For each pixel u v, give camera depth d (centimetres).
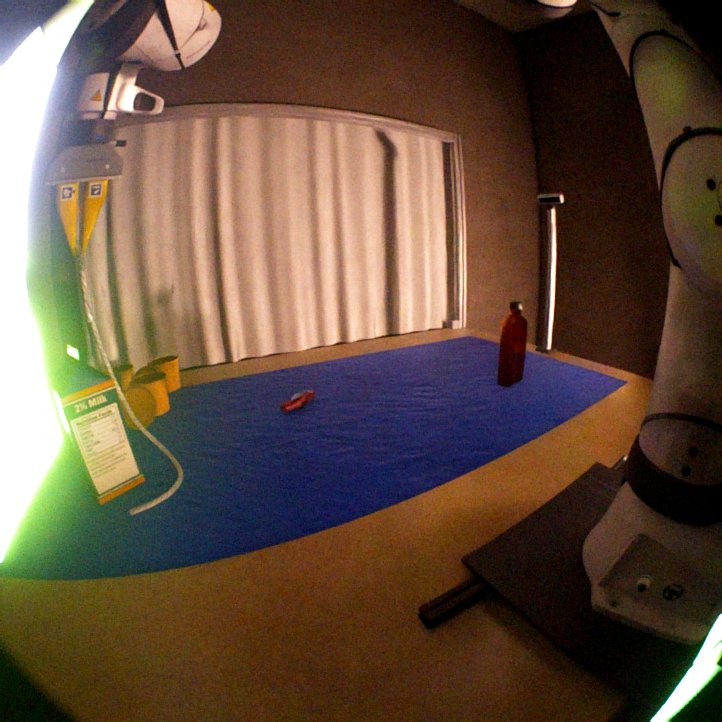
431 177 132.9
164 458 53.3
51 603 18.5
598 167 136.4
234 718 14.2
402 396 79.2
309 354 118.6
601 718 9.4
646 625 15.4
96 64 15.9
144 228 88.1
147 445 57.3
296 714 15.8
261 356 118.5
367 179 120.3
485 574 27.7
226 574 30.8
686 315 19.6
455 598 26.1
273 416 70.9
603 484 37.6
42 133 56.6
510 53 142.3
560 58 123.5
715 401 14.7
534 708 13.9
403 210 131.2
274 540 36.6
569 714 11.8
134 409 63.6
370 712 16.3
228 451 56.8
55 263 77.1
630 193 125.0
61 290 80.7
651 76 11.5
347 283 126.9
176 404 77.4
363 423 66.8
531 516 34.7
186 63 21.8
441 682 18.8
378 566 32.9
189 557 32.4
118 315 91.4
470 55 130.4
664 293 122.6
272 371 101.1
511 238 172.9
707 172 8.5
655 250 121.8
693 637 10.4
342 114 103.6
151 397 65.9
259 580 30.5
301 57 96.7
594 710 10.9
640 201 121.3
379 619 26.1
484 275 168.5
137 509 38.3
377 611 27.0
